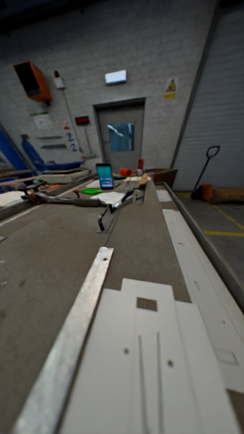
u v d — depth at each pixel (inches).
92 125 83.94
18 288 5.85
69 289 5.68
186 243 13.39
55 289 5.71
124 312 4.80
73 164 29.70
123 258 7.35
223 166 89.61
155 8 48.30
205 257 11.49
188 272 10.16
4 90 76.48
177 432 2.69
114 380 3.36
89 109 77.21
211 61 55.57
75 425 2.82
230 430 2.68
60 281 6.08
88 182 30.54
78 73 65.60
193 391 3.14
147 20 50.56
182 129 75.70
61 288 5.74
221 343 6.33
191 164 92.18
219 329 6.83
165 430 2.72
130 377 3.39
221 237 51.39
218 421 2.78
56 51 60.91
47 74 67.81
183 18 49.05
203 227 58.82
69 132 89.67
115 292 5.52
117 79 63.49
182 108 69.87
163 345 3.92
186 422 2.78
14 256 7.85
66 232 10.10
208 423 2.76
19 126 92.19
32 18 53.19
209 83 60.52
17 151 105.53
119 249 8.08
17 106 82.15
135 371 3.48
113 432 2.73
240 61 54.21
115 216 12.31
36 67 62.54
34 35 58.14
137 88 66.46
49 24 55.14
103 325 4.46
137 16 50.22
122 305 5.03
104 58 60.20
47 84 71.12
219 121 70.98
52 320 4.62
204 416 2.84
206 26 49.57
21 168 105.95
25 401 3.09
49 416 2.84
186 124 73.47
